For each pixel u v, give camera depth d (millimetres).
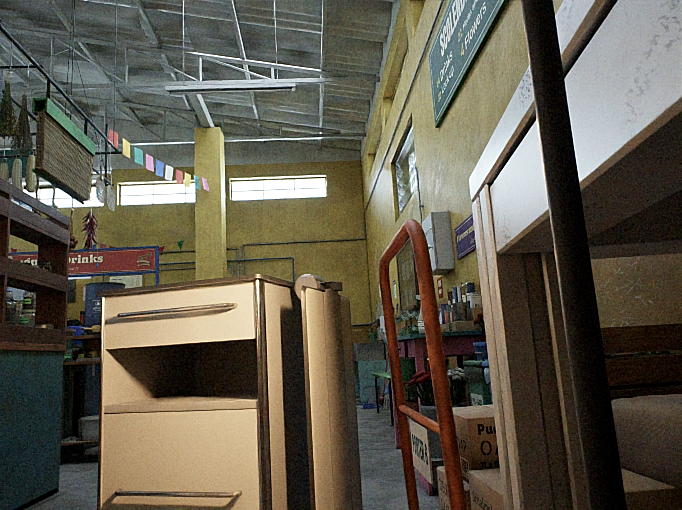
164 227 10093
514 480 257
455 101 3981
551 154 91
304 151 10527
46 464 3033
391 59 6603
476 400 2488
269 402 1191
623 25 126
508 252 263
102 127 10384
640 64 120
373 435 4584
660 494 884
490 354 291
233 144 10471
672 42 107
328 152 10552
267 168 10420
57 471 3157
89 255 7871
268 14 6634
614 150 135
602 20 142
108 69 8659
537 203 199
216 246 8066
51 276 3181
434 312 915
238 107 9508
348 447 1310
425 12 4765
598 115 143
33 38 7886
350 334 1486
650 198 176
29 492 2840
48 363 3112
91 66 8648
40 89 7292
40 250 3403
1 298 2671
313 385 1180
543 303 270
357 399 8287
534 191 201
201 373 1645
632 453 1157
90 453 4544
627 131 128
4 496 2612
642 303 1864
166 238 10057
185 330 1244
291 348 1340
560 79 93
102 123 10399
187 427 1204
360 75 8003
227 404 1183
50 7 7097
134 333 1285
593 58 143
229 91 5209
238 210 10234
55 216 3269
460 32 3678
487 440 1134
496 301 268
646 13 116
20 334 2810
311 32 7179
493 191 266
